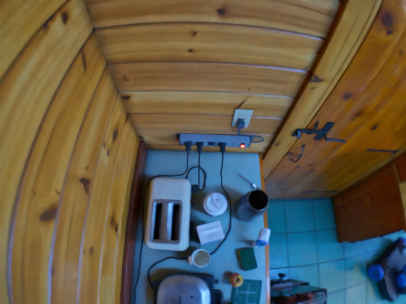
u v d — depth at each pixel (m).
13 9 0.181
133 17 0.454
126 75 0.637
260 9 0.431
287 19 0.447
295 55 0.546
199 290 0.709
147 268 0.830
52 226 0.355
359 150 1.004
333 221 1.790
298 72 0.603
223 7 0.434
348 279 1.511
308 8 0.408
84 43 0.448
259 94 0.714
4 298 0.162
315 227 1.771
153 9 0.438
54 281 0.326
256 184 1.024
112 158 0.687
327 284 1.510
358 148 0.984
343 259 1.610
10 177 0.248
